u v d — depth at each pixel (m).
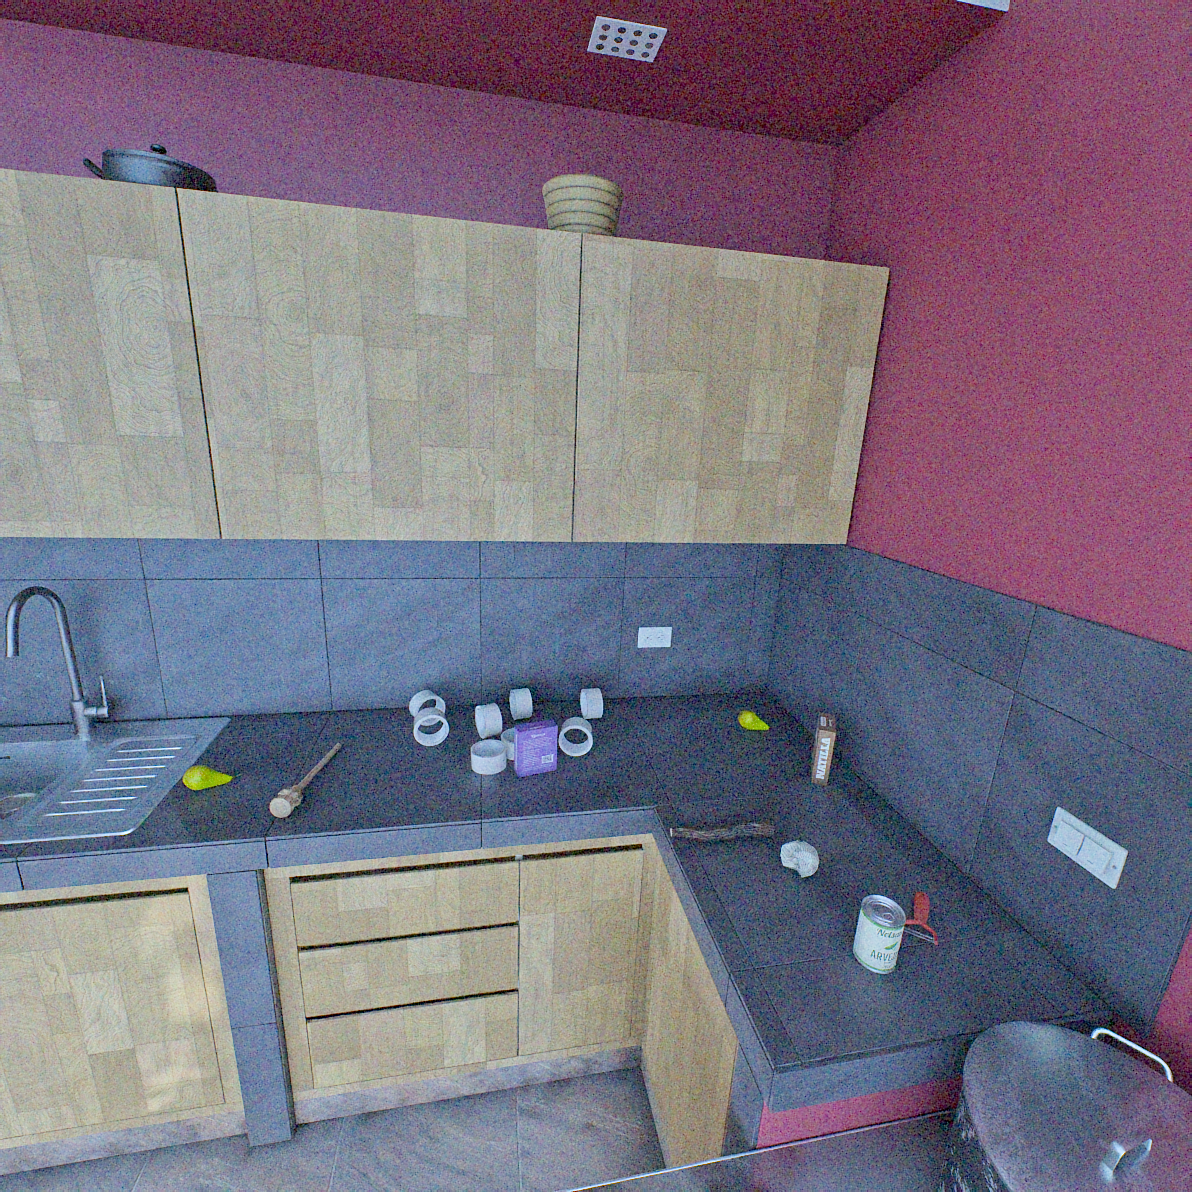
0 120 1.299
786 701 1.932
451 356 1.290
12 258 1.103
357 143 1.432
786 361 1.434
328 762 1.522
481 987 1.488
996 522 1.146
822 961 0.998
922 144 1.328
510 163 1.503
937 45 1.213
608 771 1.537
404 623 1.764
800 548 1.838
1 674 1.593
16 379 1.154
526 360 1.322
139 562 1.583
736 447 1.469
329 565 1.678
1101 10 0.944
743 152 1.599
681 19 1.170
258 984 1.329
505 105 1.468
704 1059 1.169
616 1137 1.505
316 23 1.229
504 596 1.799
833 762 1.629
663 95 1.431
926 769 1.321
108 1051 1.336
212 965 1.327
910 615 1.367
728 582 1.930
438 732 1.665
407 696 1.827
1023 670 1.082
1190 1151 0.709
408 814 1.331
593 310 1.320
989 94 1.153
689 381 1.403
